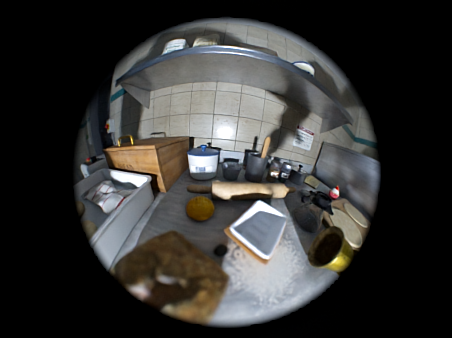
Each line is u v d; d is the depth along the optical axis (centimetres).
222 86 35.7
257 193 24.3
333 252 6.0
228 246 13.7
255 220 17.6
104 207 7.9
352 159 21.0
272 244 10.3
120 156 18.2
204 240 14.3
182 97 37.6
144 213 15.8
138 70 10.2
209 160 31.5
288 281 6.0
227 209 22.8
